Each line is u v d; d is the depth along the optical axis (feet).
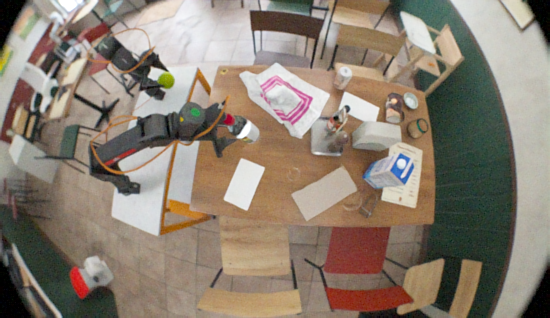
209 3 6.730
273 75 2.821
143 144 1.247
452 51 2.923
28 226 3.582
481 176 2.593
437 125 4.391
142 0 6.868
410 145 2.564
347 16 4.421
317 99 2.728
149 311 4.021
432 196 2.374
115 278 4.242
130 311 3.951
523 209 1.249
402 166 1.669
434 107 4.509
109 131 5.438
